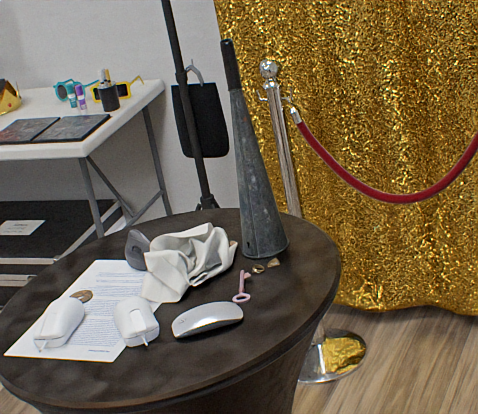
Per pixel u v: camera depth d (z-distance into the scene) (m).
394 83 3.378
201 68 4.078
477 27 3.186
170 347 1.637
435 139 3.348
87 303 1.826
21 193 4.705
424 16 3.198
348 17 3.308
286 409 1.796
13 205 4.625
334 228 3.658
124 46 4.180
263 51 3.505
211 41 4.014
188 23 4.023
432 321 3.666
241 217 1.835
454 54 3.214
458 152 3.328
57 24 4.268
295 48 3.459
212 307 1.672
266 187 1.810
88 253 2.005
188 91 3.668
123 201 4.065
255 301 1.706
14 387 1.636
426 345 3.545
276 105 3.275
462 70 3.231
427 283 3.621
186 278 1.786
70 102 3.975
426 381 3.368
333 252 1.795
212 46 4.021
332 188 3.589
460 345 3.502
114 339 1.696
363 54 3.351
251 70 3.539
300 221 1.928
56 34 4.289
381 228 3.562
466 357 3.435
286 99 3.551
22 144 3.790
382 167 3.486
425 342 3.562
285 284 1.734
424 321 3.677
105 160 4.443
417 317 3.709
